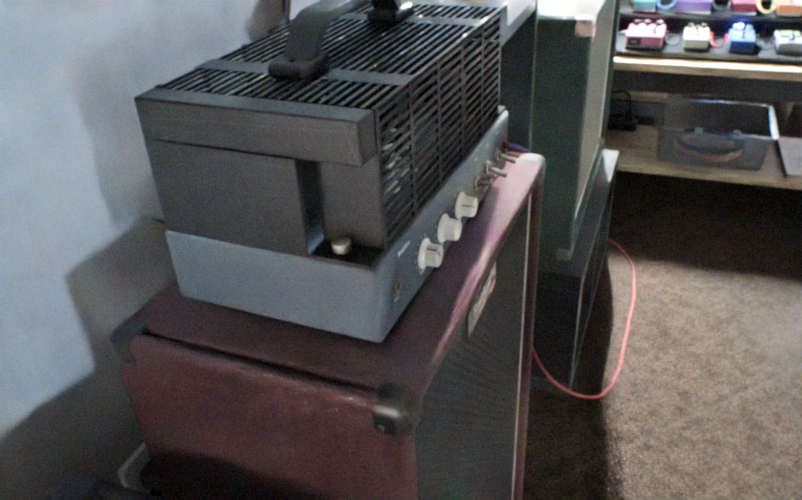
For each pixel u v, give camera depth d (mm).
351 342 552
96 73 689
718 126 2374
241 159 490
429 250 563
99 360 757
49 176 656
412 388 504
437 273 629
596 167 1606
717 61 1836
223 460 606
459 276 623
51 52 636
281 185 487
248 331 572
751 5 1899
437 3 702
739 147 2044
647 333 1609
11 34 595
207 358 547
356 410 502
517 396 1026
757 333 1589
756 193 2154
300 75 508
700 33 1875
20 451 676
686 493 1231
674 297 1721
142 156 769
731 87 1859
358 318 522
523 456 1100
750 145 2144
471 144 675
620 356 1541
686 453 1307
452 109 593
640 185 2240
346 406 504
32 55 618
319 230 548
